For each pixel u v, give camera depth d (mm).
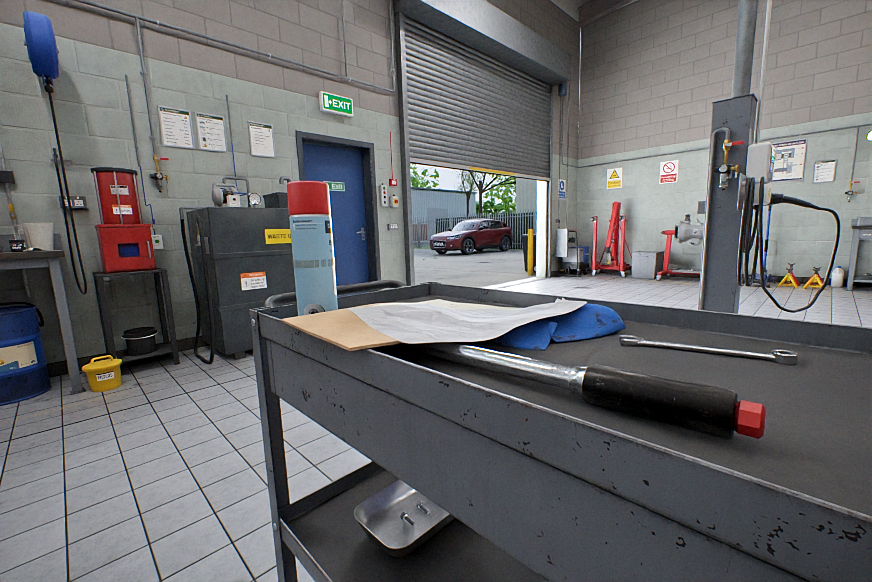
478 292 832
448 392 326
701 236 6552
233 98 3599
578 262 7831
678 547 214
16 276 2730
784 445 262
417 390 356
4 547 1276
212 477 1617
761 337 500
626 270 8006
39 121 2744
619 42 7555
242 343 3178
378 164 4796
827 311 4212
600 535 247
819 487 220
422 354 482
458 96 5600
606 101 7866
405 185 5033
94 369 2529
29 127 2713
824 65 5661
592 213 8364
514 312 635
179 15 3259
